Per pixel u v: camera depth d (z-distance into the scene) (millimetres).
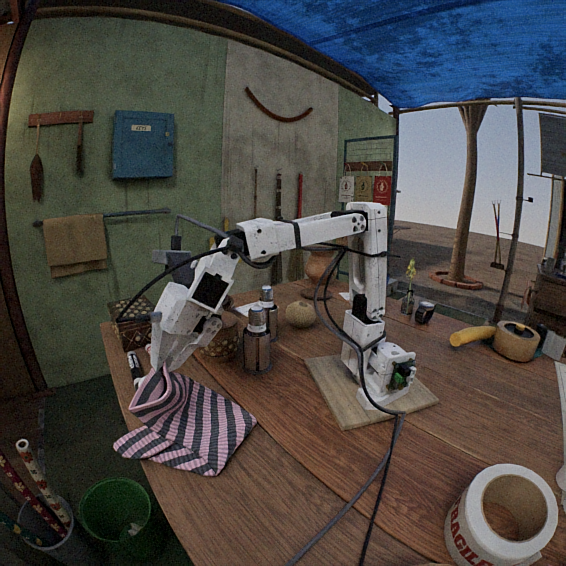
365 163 2136
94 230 1229
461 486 198
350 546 159
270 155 1904
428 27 1089
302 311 552
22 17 511
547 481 156
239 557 151
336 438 289
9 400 1070
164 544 607
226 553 153
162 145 1312
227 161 1706
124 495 646
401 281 3920
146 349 442
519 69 1119
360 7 1082
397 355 308
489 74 1373
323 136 2183
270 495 215
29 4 483
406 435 284
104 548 530
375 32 1322
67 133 1035
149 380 264
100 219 1233
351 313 355
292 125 1947
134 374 363
